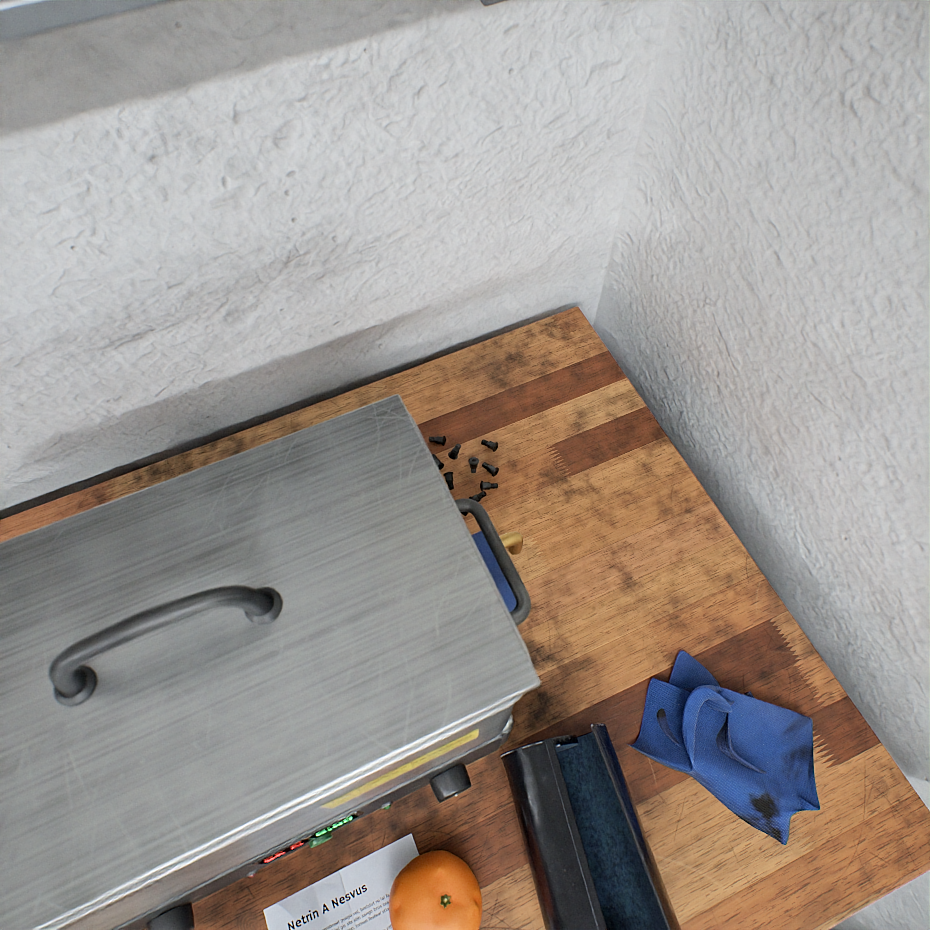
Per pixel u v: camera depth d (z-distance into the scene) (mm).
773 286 600
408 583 386
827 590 693
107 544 400
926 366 490
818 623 727
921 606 583
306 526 403
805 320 580
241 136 523
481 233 713
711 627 653
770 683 629
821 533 667
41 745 351
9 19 236
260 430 761
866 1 439
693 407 794
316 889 560
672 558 685
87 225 523
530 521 706
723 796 577
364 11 484
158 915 497
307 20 473
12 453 702
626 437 750
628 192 741
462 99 574
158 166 514
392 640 372
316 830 488
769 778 576
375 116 554
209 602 341
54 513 718
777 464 687
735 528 811
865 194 488
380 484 415
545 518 707
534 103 605
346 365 806
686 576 676
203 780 342
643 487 722
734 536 695
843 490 613
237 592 351
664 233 718
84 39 432
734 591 669
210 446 752
